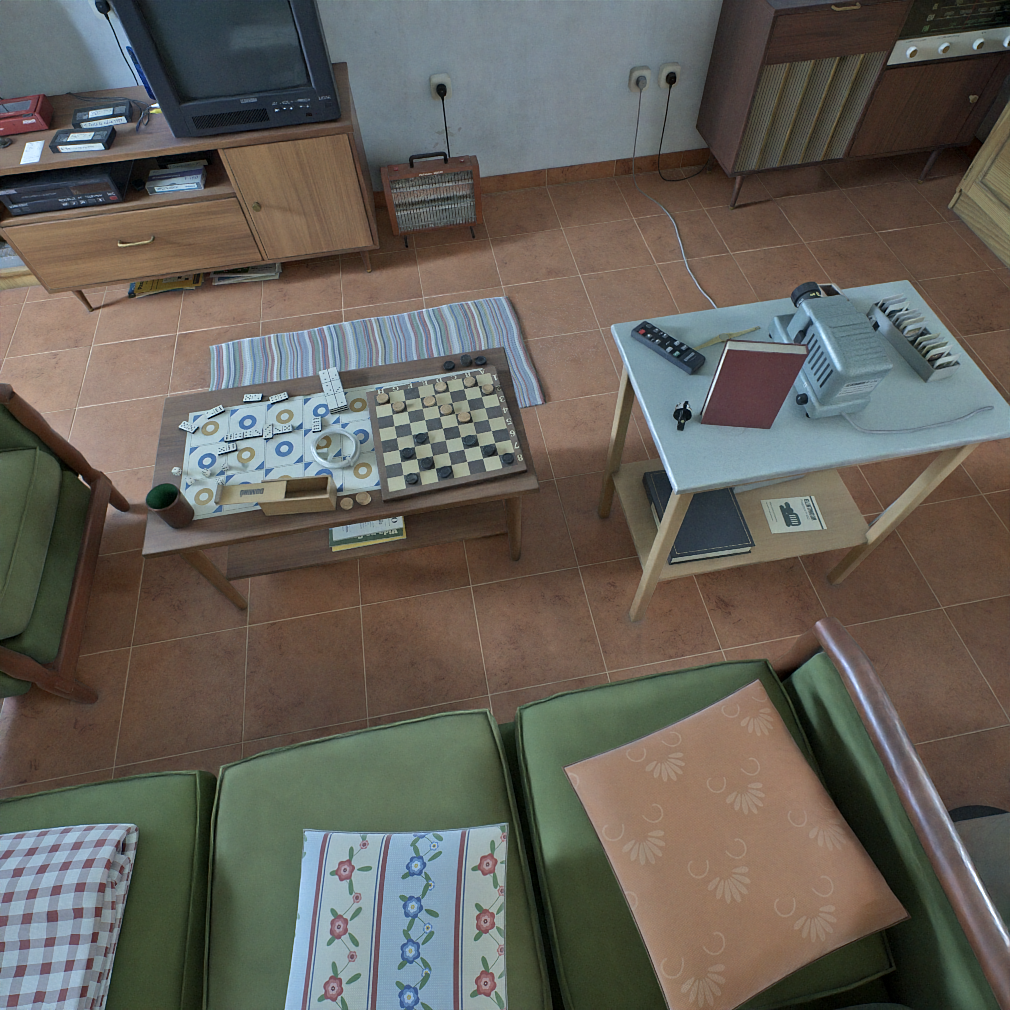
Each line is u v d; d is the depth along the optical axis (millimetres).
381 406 1637
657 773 1063
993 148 2497
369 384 1701
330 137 2129
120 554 1956
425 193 2667
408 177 2502
